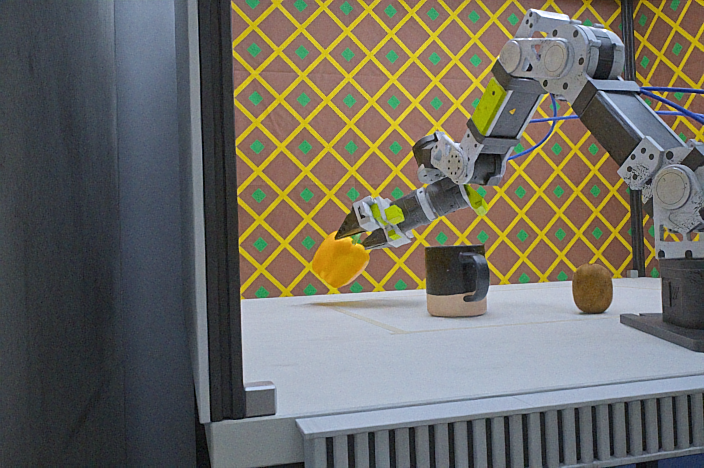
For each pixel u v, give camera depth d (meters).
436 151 1.004
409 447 0.376
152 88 1.353
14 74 0.455
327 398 0.422
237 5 1.301
